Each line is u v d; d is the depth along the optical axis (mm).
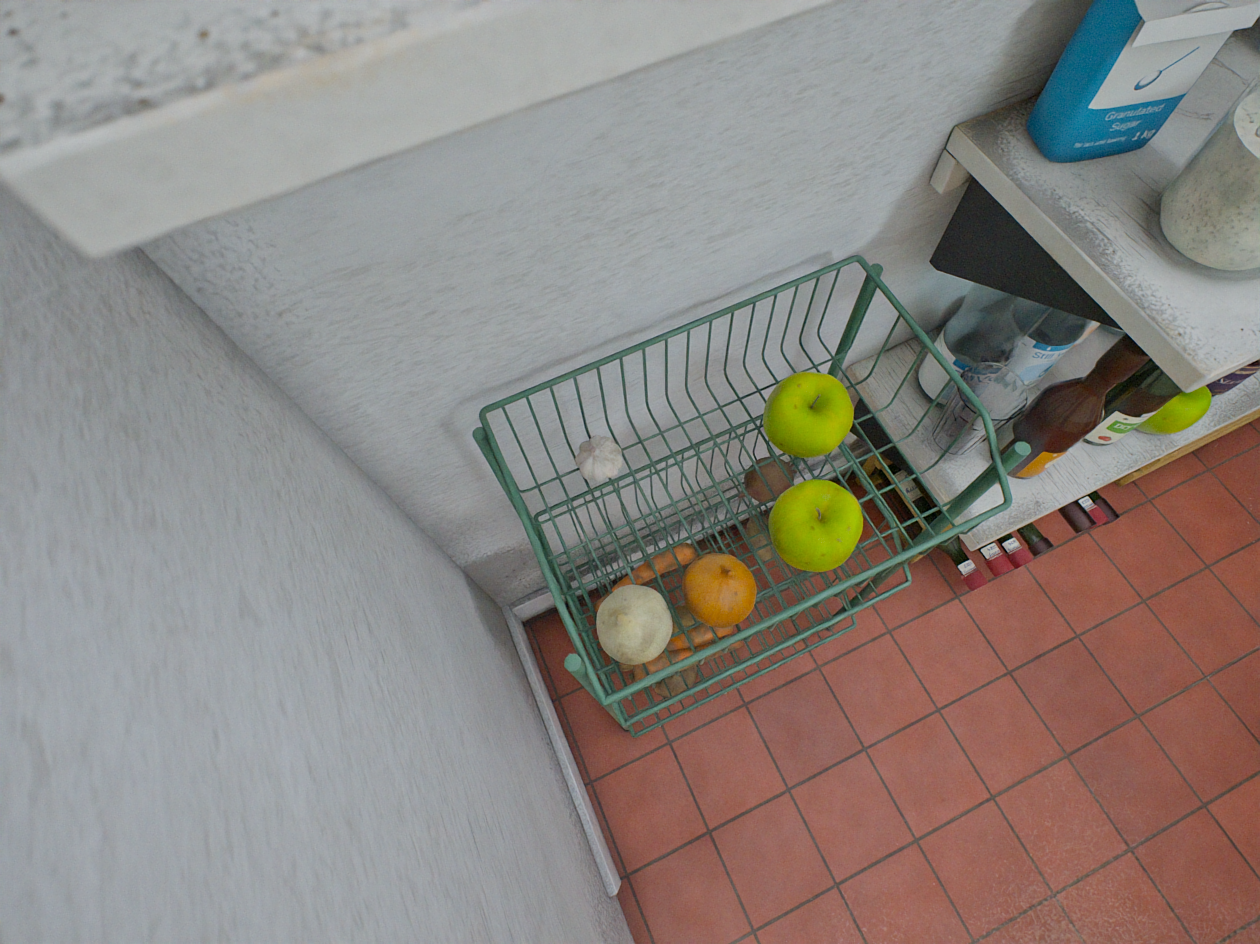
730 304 686
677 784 1143
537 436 743
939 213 713
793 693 1197
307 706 339
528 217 478
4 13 128
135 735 218
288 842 274
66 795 184
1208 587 1242
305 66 118
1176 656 1193
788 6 149
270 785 279
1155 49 480
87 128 113
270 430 454
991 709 1170
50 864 171
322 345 496
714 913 1061
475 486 778
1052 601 1245
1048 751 1138
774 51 449
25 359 243
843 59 481
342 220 417
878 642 1228
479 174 431
